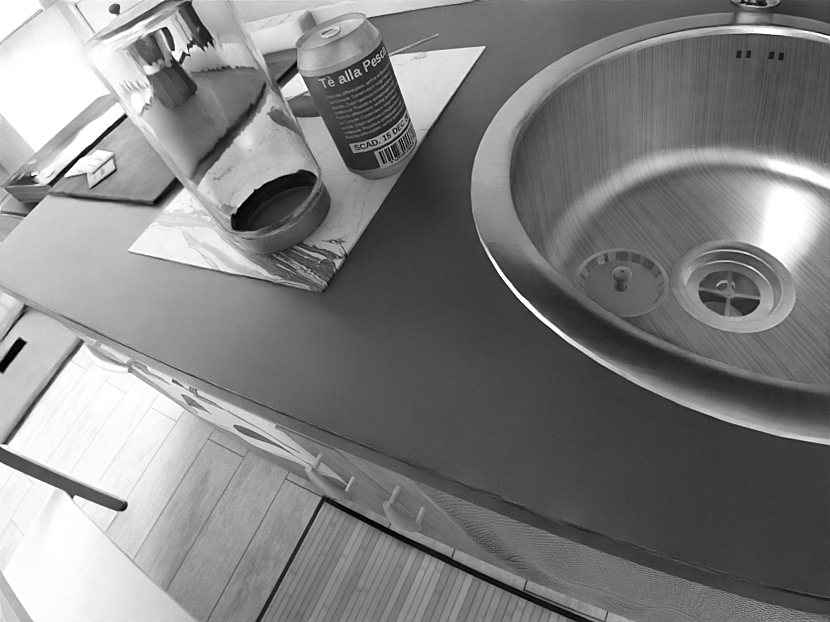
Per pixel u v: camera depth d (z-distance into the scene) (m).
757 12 0.385
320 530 1.094
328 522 1.101
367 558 1.022
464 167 0.360
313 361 0.284
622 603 0.445
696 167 0.486
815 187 0.422
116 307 0.391
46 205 0.623
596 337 0.235
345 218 0.361
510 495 0.202
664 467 0.189
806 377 0.328
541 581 0.582
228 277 0.365
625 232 0.468
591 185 0.494
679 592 0.292
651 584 0.304
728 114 0.445
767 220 0.425
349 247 0.338
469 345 0.257
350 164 0.368
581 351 0.235
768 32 0.370
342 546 1.055
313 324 0.304
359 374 0.268
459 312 0.274
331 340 0.291
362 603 0.964
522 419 0.222
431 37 0.532
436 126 0.410
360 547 1.042
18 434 1.663
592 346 0.233
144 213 0.487
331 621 0.957
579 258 0.464
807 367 0.332
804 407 0.182
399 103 0.342
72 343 1.844
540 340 0.246
